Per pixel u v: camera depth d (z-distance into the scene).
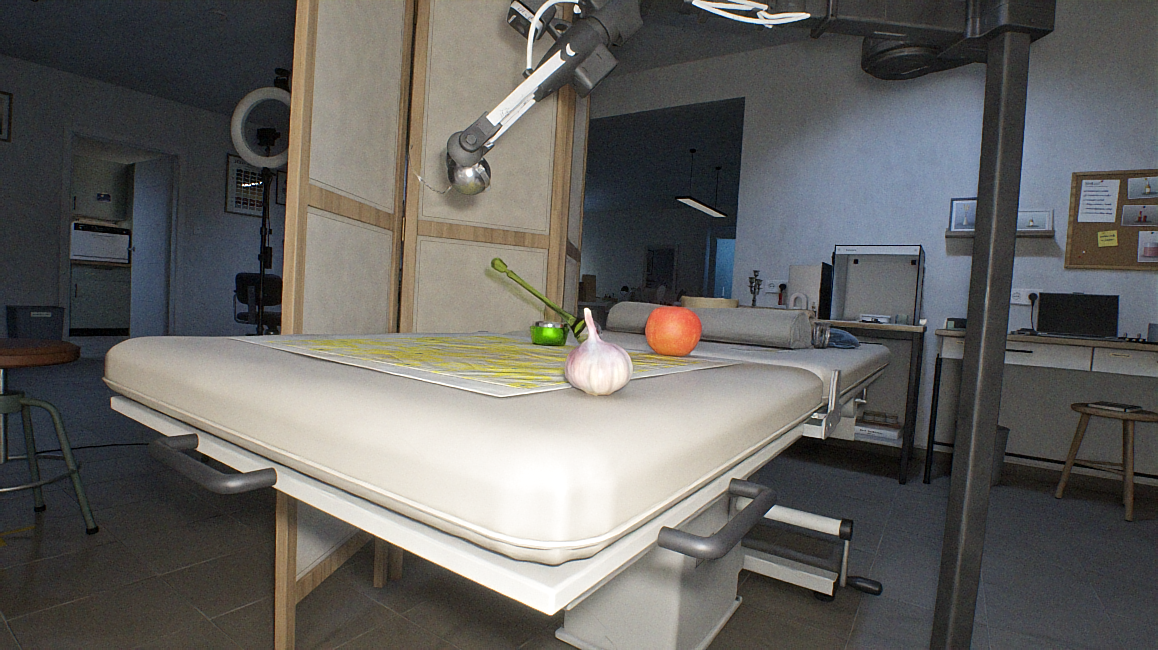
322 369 0.499
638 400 0.435
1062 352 2.365
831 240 3.372
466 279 1.518
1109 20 2.626
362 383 0.433
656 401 0.438
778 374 0.695
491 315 1.559
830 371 0.875
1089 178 2.679
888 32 0.766
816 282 3.320
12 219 4.415
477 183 0.625
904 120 3.144
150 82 4.821
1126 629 1.399
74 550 1.482
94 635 1.136
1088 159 2.688
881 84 3.206
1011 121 0.721
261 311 2.613
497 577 0.305
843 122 3.325
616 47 3.723
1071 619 1.445
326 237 1.092
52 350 1.474
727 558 1.227
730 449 0.457
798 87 3.467
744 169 3.665
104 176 6.629
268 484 0.416
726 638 1.304
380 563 1.427
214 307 5.795
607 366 0.424
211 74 4.580
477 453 0.305
